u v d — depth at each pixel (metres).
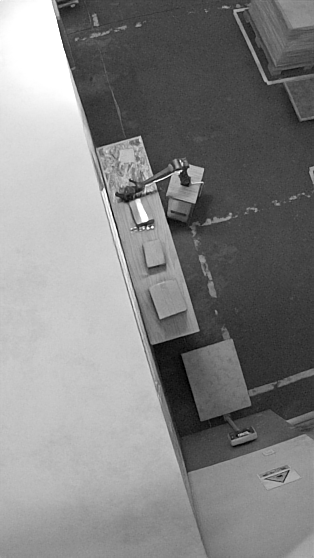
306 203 4.870
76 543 1.585
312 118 4.861
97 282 1.735
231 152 4.947
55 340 1.702
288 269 4.762
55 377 1.682
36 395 1.671
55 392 1.674
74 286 1.732
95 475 1.629
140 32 5.178
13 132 1.824
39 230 1.763
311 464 2.697
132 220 3.759
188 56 5.128
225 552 1.922
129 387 1.679
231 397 4.488
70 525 1.597
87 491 1.619
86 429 1.654
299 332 4.667
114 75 5.083
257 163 4.931
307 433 4.146
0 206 1.776
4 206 1.777
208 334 4.660
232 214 4.844
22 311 1.717
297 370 4.610
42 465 1.632
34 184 1.790
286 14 4.212
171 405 4.554
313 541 1.763
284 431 3.610
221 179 4.900
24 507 1.605
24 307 1.719
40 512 1.603
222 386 4.504
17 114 1.836
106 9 5.234
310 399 4.565
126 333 1.708
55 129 1.826
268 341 4.653
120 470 1.633
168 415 3.140
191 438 4.327
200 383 4.507
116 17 5.214
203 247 4.790
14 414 1.659
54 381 1.680
